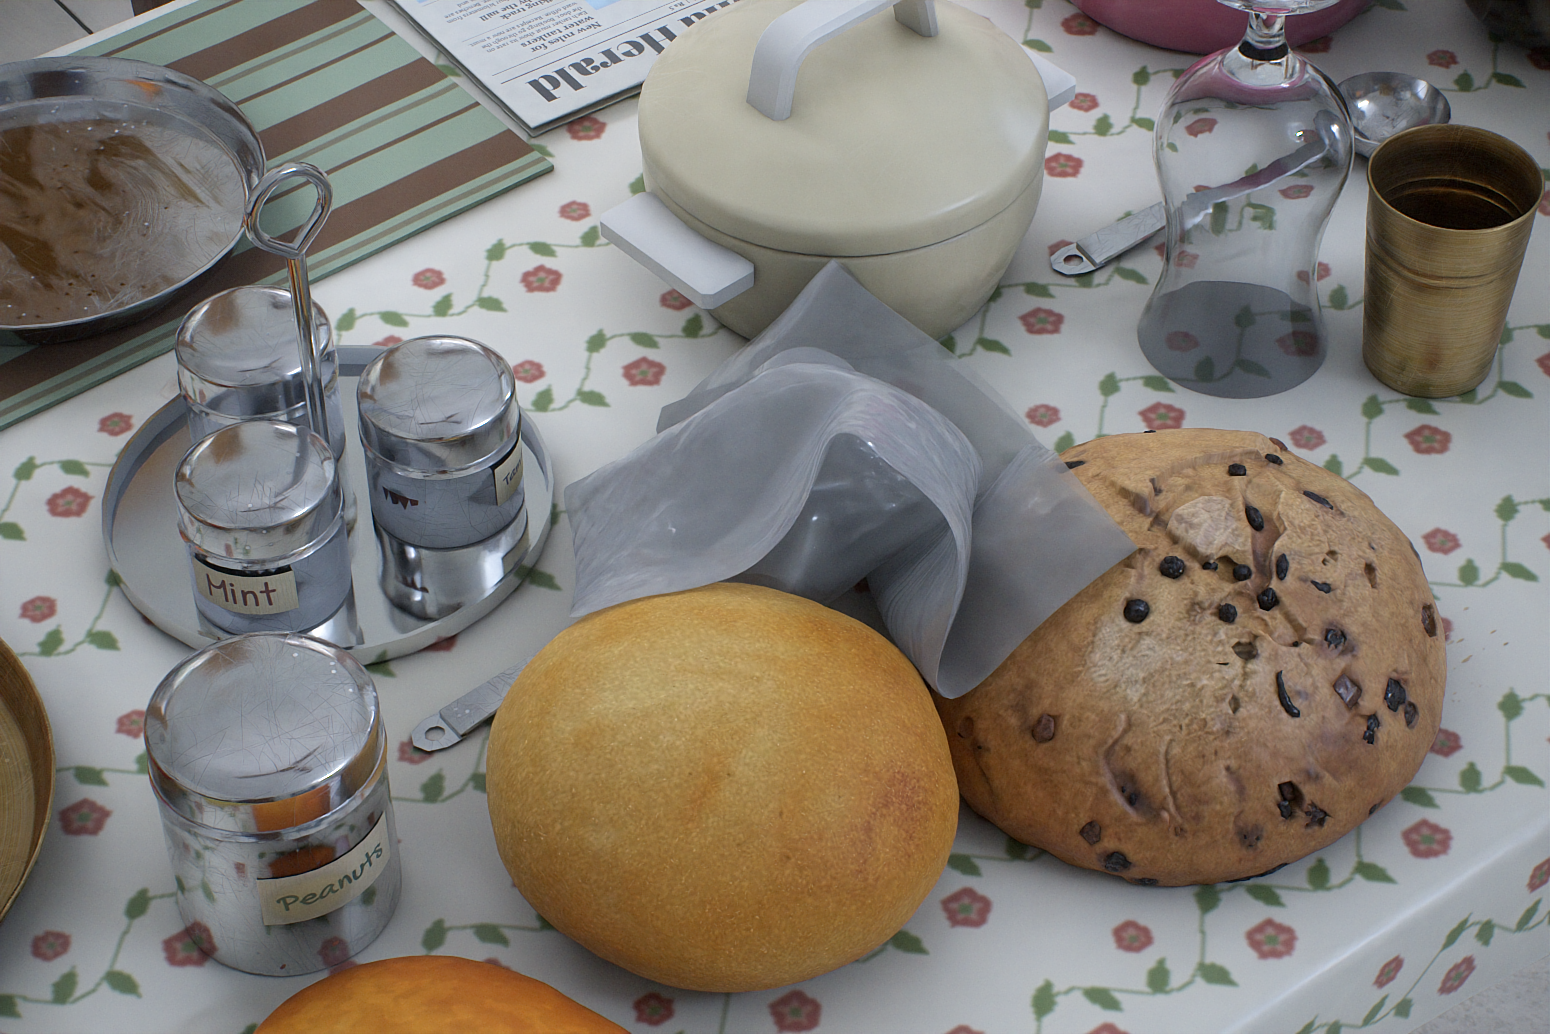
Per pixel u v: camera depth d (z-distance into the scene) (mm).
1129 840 1200
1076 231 1491
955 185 1368
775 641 1187
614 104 1561
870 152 1365
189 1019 1182
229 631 1311
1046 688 1208
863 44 1413
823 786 1149
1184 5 1546
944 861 1184
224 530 1271
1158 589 1209
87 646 1313
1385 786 1218
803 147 1367
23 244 1483
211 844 1150
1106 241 1477
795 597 1226
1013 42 1441
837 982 1191
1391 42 1590
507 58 1576
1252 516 1231
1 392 1418
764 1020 1179
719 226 1376
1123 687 1199
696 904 1138
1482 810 1245
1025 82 1415
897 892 1157
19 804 1252
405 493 1328
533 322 1450
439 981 1137
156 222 1494
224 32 1601
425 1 1610
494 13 1602
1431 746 1269
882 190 1360
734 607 1204
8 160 1527
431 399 1312
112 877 1229
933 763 1179
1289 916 1210
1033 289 1463
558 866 1157
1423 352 1389
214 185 1512
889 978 1192
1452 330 1378
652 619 1200
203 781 1134
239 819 1136
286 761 1136
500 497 1340
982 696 1222
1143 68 1577
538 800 1164
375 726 1155
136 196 1507
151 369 1431
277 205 1506
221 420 1342
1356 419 1400
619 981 1192
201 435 1358
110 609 1328
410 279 1472
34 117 1549
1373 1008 1231
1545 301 1453
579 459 1388
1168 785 1192
